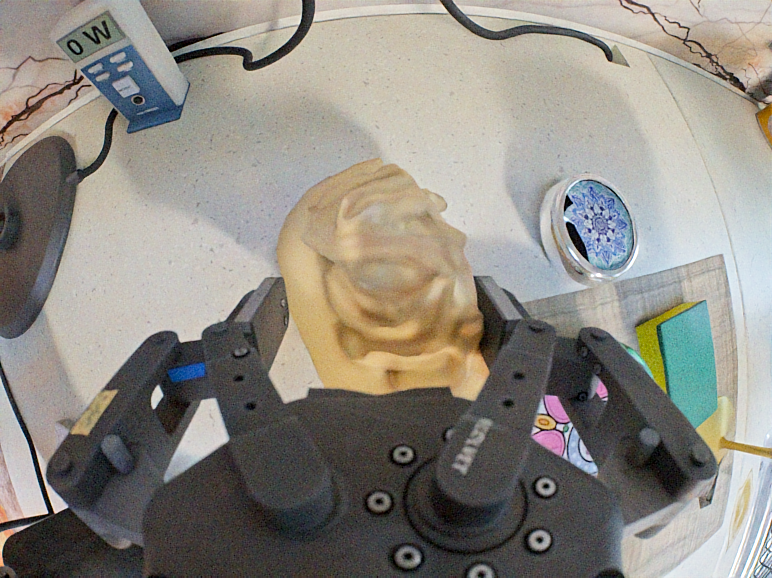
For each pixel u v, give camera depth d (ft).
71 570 0.194
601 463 0.219
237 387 0.192
